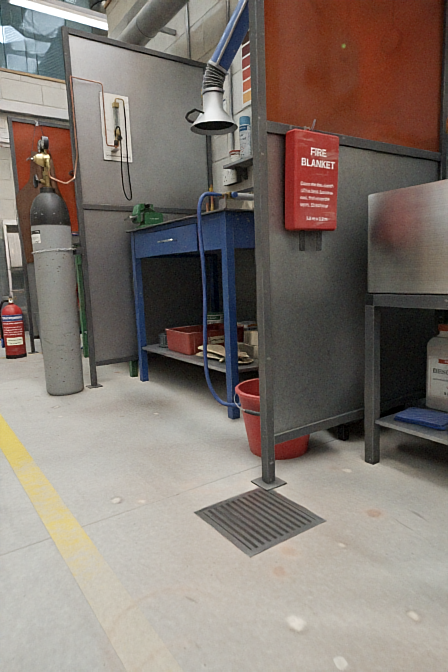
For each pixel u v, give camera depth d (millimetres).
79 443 1802
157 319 2906
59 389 2521
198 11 2980
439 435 1331
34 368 3336
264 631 835
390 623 843
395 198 1328
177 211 2906
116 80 2625
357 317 1560
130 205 2738
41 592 962
